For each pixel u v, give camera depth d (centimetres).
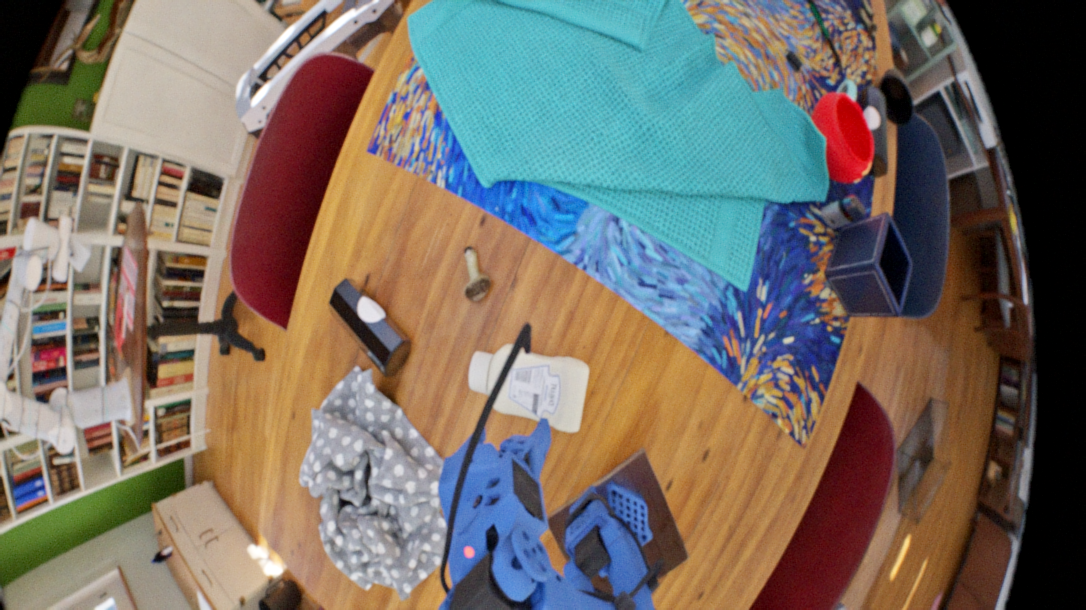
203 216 126.9
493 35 37.2
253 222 50.6
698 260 35.2
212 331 126.2
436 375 44.4
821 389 32.5
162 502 129.8
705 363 36.6
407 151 42.0
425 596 48.9
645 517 37.4
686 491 38.6
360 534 42.3
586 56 34.6
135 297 70.2
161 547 126.2
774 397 34.6
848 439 37.6
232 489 168.2
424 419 45.4
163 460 136.1
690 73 31.9
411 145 41.7
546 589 14.0
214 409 165.2
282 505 54.7
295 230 60.6
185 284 128.6
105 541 95.6
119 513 113.1
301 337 49.2
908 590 77.0
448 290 42.8
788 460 34.8
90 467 83.3
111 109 46.1
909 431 77.9
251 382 152.2
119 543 105.6
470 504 19.1
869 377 85.1
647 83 33.8
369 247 44.8
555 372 36.5
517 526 15.3
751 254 33.4
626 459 39.8
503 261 40.9
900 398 79.4
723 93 30.3
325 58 42.7
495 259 41.1
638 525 37.7
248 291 52.8
